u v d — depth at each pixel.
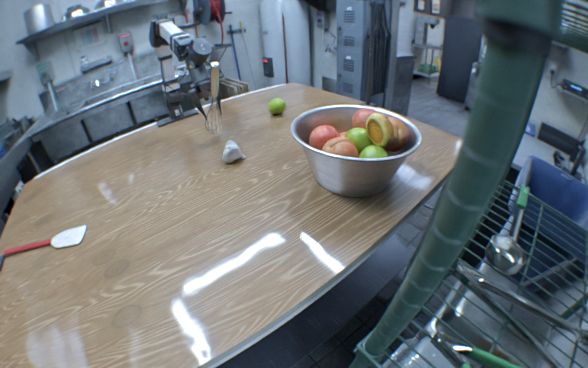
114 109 1.678
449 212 0.109
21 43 1.080
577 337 0.167
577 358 0.230
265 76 3.057
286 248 0.440
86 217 0.527
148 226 0.498
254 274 0.397
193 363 0.273
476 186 0.092
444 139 0.752
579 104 0.853
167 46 0.816
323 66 2.761
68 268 0.392
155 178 0.655
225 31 2.450
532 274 0.573
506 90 0.066
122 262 0.415
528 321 0.366
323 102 1.074
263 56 2.893
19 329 0.253
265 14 2.302
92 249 0.440
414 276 0.146
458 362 0.202
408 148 0.523
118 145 0.884
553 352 0.340
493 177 0.086
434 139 0.753
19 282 0.340
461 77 3.498
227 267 0.410
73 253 0.427
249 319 0.332
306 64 2.677
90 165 0.767
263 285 0.379
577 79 0.806
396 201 0.520
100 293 0.354
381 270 1.087
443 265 0.126
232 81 2.573
